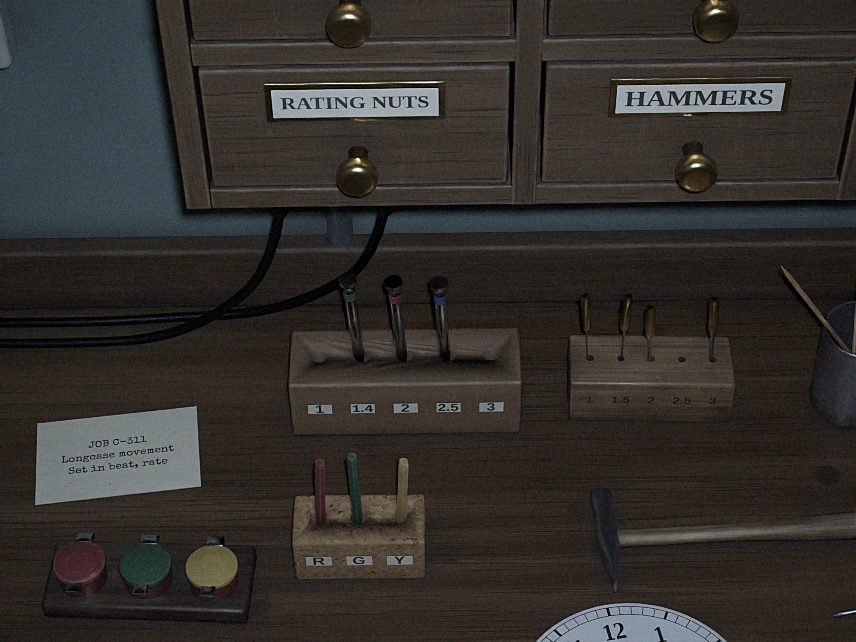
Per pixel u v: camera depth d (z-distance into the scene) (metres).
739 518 0.992
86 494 1.010
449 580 0.965
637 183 0.828
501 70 0.778
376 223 1.012
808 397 1.055
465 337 1.031
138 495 1.010
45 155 1.046
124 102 1.017
